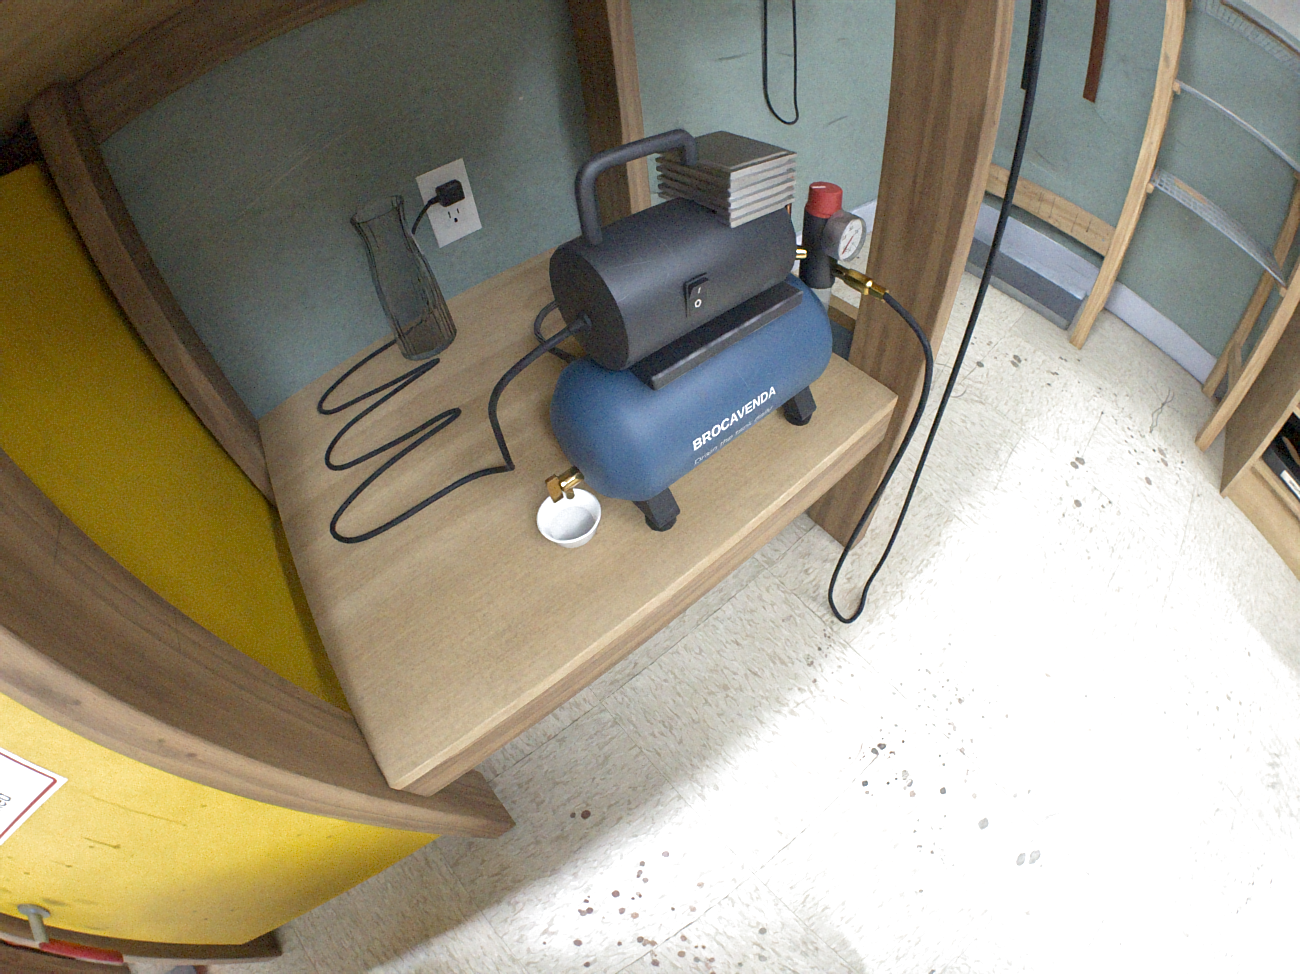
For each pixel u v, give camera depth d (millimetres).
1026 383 964
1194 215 714
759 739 635
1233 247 646
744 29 716
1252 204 523
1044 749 550
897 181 387
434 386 615
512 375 343
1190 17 352
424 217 646
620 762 635
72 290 261
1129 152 790
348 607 445
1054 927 384
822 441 509
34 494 125
